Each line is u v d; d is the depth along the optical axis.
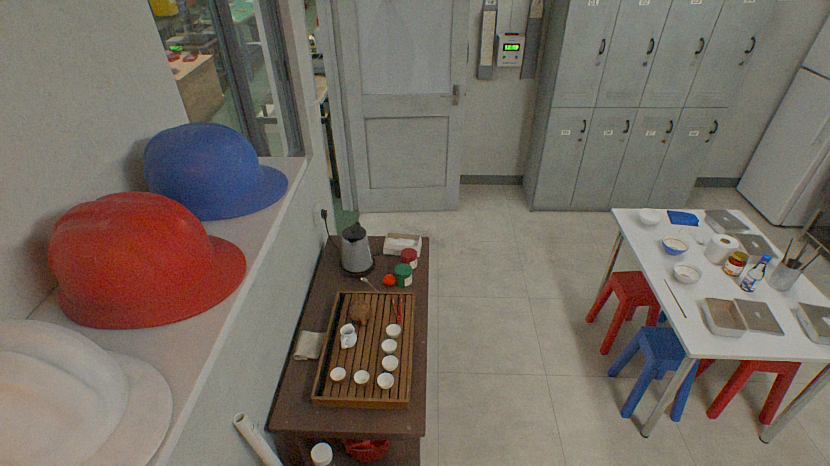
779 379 2.096
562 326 2.763
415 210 3.756
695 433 2.210
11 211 0.642
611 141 3.299
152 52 0.951
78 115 0.757
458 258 3.290
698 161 3.366
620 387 2.418
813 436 2.198
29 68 0.668
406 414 1.627
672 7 2.739
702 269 2.085
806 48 3.280
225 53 1.463
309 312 2.031
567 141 3.315
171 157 0.814
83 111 0.768
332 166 3.758
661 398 2.015
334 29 2.909
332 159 3.717
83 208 0.642
